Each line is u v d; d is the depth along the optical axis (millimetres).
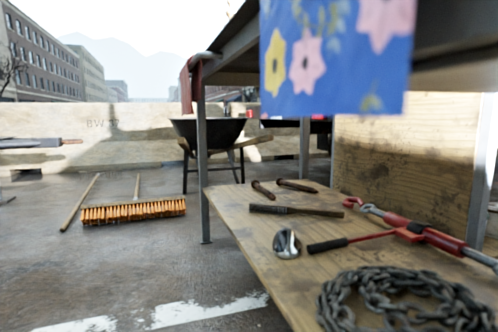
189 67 1077
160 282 1188
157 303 1055
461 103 1015
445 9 214
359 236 816
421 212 1201
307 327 507
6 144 2173
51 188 2738
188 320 965
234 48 773
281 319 968
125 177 3194
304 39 323
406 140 1251
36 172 3525
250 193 1370
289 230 783
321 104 305
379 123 1397
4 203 2279
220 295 1101
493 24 185
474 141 982
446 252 774
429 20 226
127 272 1264
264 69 447
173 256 1407
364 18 229
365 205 1061
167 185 2819
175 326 939
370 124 1457
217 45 878
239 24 672
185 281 1195
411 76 292
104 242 1565
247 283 1178
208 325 943
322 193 1359
